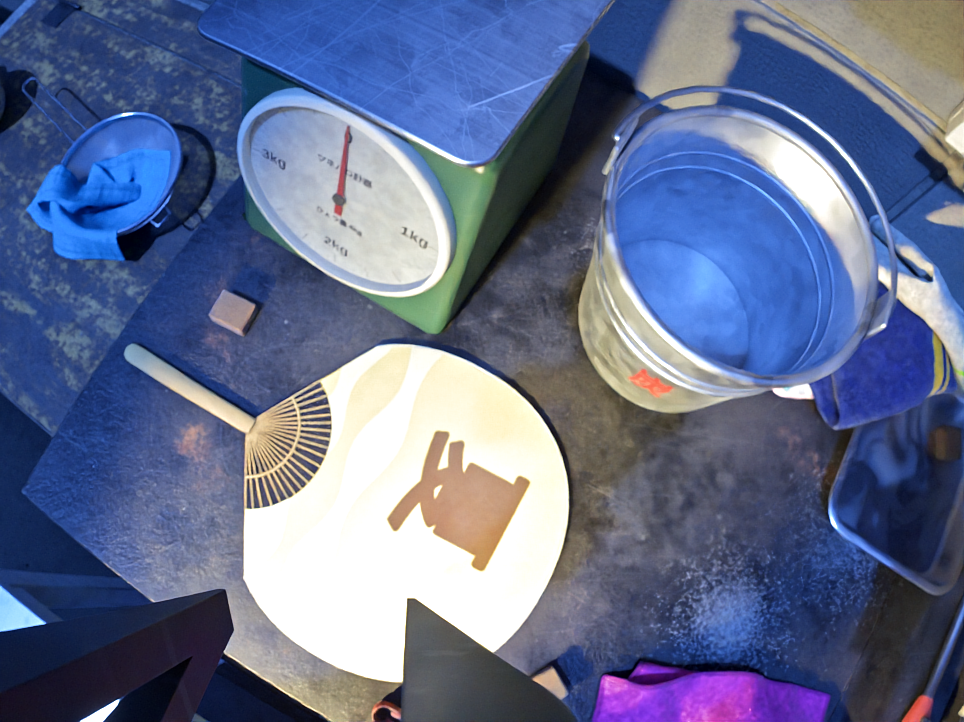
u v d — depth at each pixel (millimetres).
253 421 533
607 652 518
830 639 534
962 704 503
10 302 737
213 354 549
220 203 583
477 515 535
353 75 359
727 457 568
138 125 812
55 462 513
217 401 534
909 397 527
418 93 359
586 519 544
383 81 359
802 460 573
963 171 499
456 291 516
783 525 557
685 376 449
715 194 539
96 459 518
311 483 528
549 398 566
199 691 123
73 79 824
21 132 796
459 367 563
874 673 529
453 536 529
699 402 510
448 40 370
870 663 531
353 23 368
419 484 537
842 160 583
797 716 502
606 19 600
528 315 582
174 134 740
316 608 505
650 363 467
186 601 125
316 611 504
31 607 489
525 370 570
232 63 848
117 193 761
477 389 560
